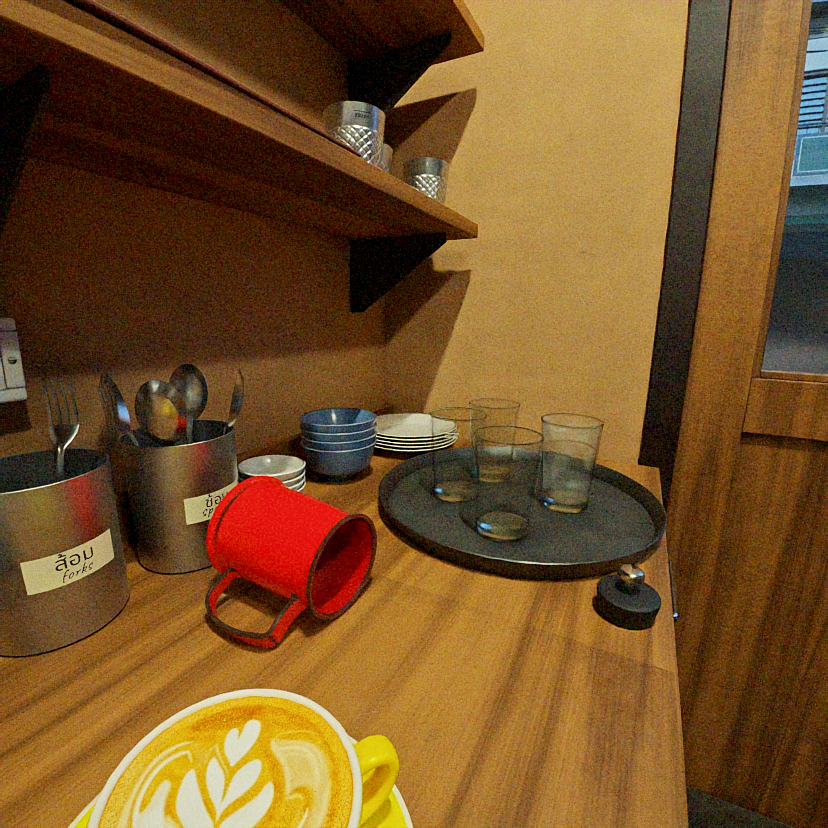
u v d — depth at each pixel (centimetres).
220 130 31.2
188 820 13.7
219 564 35.2
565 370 75.3
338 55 68.7
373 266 77.0
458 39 64.9
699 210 60.8
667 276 64.4
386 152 60.9
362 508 53.0
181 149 34.8
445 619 33.6
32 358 37.9
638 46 61.3
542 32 66.9
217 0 49.0
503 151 73.3
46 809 19.2
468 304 81.5
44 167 36.9
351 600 34.9
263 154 36.1
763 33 57.1
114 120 29.1
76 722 23.8
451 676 28.1
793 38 55.6
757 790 76.9
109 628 31.5
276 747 16.7
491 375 82.0
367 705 25.8
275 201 51.4
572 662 29.3
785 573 69.1
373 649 30.4
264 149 35.0
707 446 70.4
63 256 39.1
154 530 37.4
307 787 15.3
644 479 63.8
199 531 38.6
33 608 27.8
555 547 43.7
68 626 29.3
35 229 36.9
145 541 38.0
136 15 41.6
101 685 26.4
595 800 20.4
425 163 65.6
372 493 57.6
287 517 33.0
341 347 78.8
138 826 13.3
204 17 47.9
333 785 15.5
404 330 89.1
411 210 55.4
